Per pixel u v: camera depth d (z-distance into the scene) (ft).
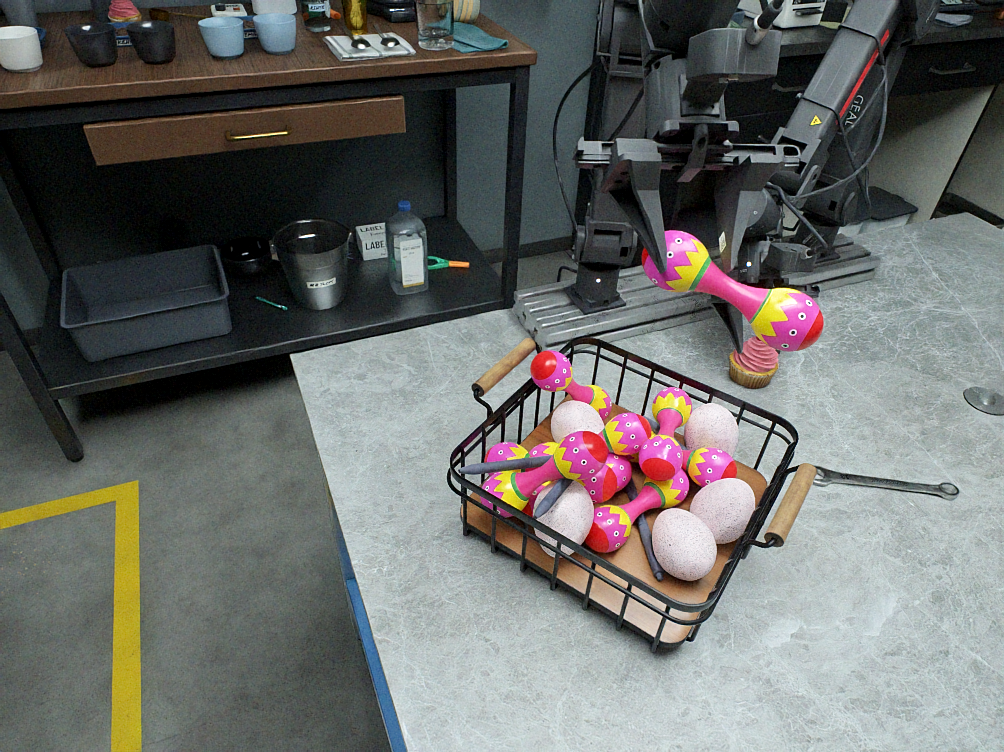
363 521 2.457
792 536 2.480
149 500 5.421
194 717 4.182
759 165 1.582
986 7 7.003
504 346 3.266
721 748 1.913
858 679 2.081
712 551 2.115
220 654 4.490
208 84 4.287
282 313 6.062
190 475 5.631
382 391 2.990
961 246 4.202
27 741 4.043
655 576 2.209
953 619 2.249
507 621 2.182
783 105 6.078
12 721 4.124
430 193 7.450
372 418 2.859
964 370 3.262
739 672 2.083
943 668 2.118
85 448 5.812
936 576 2.373
